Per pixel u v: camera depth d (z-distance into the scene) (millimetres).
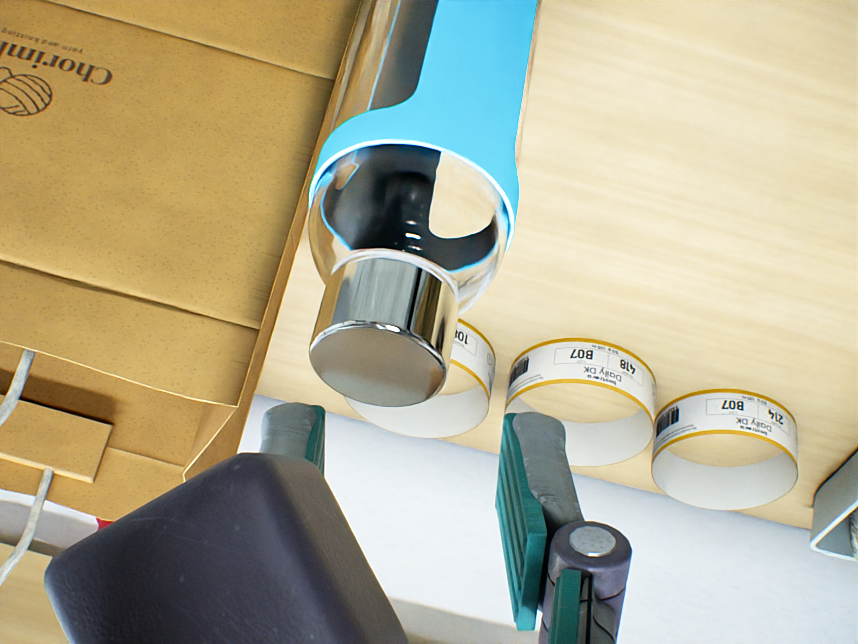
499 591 799
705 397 747
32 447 491
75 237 419
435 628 775
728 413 734
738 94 557
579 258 671
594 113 583
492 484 845
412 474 837
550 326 725
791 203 608
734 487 807
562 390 777
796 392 737
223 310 416
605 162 608
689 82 557
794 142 575
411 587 788
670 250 653
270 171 457
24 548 467
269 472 100
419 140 365
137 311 408
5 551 725
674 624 810
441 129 369
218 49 489
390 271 351
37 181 428
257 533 98
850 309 666
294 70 493
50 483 486
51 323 397
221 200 444
